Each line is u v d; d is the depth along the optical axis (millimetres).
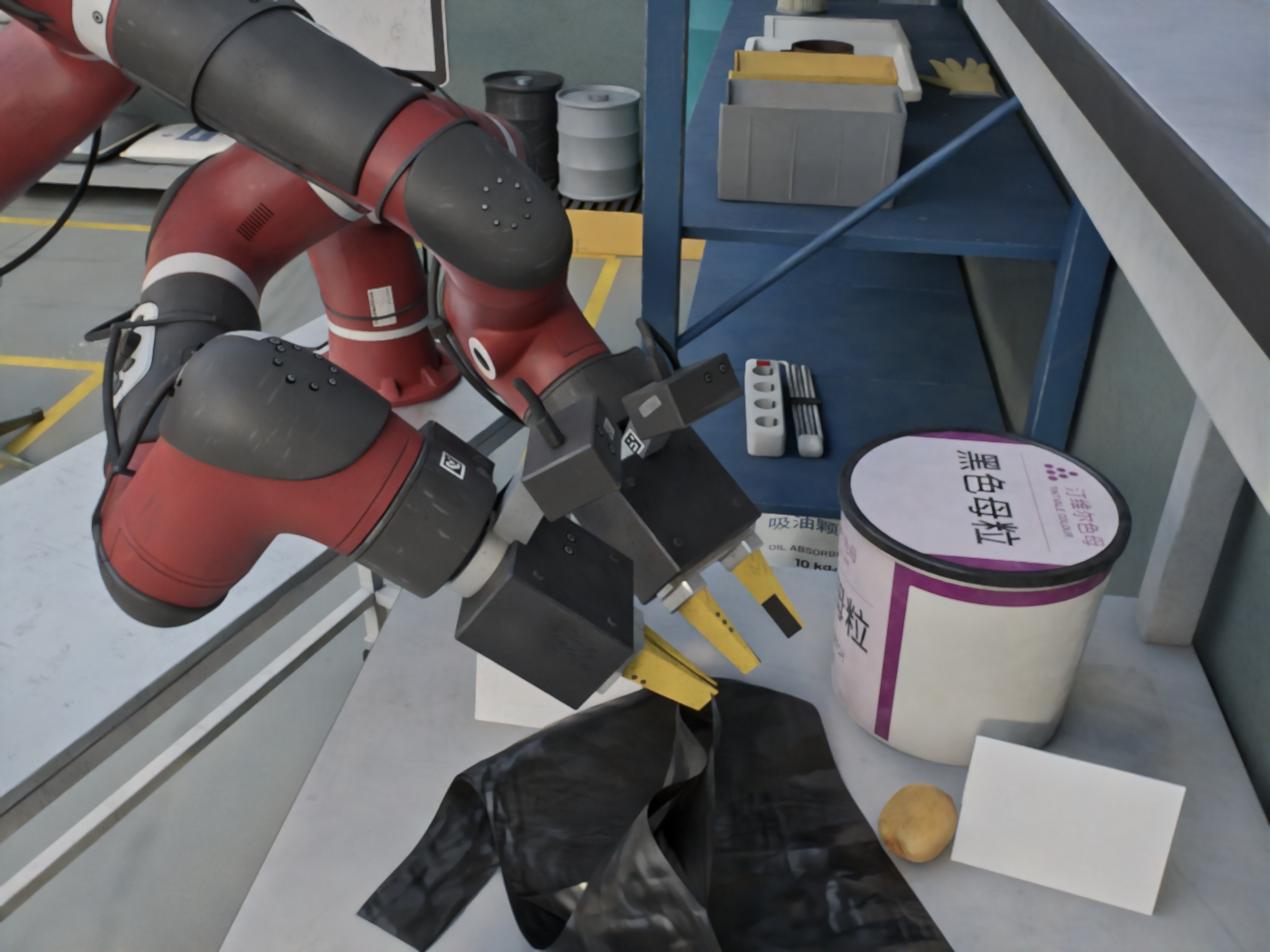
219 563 664
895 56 2192
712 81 2136
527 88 4072
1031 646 819
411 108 731
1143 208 376
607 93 4013
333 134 719
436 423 713
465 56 4448
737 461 1762
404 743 898
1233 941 757
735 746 873
